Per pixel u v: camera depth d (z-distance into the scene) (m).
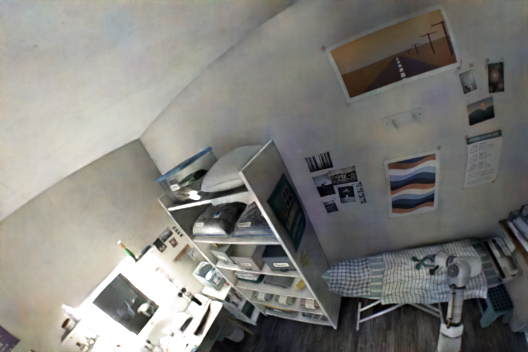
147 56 0.480
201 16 0.429
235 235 1.039
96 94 0.471
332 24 0.567
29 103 0.248
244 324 1.774
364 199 0.942
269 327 1.627
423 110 0.586
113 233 1.165
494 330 0.479
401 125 0.663
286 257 0.963
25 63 0.162
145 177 1.515
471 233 0.704
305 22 0.603
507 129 0.397
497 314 0.482
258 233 0.947
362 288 0.882
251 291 1.675
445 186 0.685
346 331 1.242
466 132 0.522
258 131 0.996
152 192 1.546
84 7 0.172
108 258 1.076
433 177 0.695
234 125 1.036
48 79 0.248
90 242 0.996
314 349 1.224
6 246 0.491
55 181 0.837
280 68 0.761
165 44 0.477
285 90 0.812
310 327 1.443
